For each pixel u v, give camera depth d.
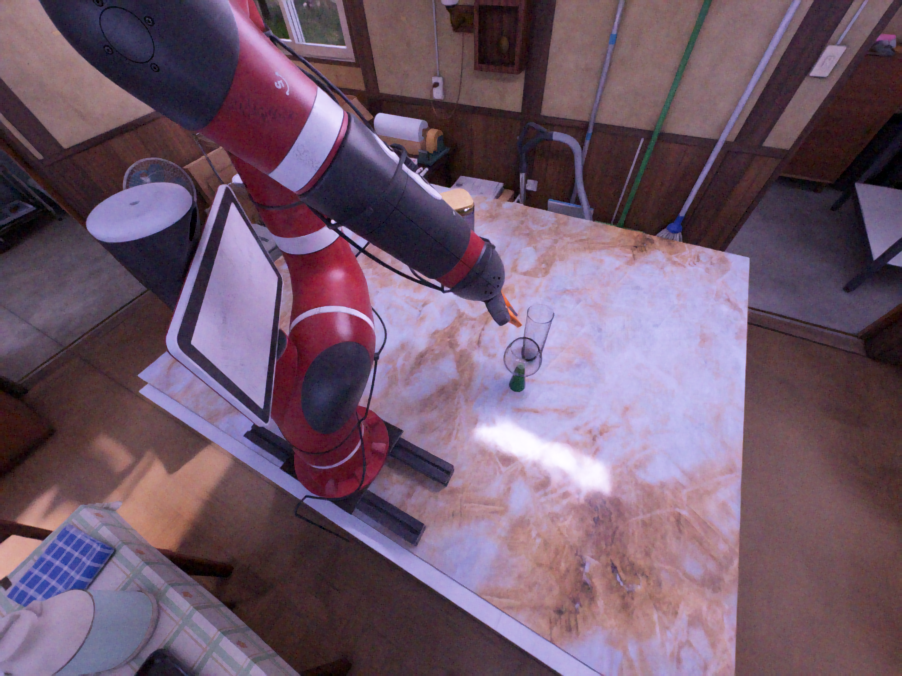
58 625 0.621
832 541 1.423
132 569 0.858
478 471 0.783
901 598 1.304
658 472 0.760
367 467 0.746
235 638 0.782
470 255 0.436
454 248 0.411
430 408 0.884
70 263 2.853
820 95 1.321
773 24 1.252
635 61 1.497
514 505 0.736
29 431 1.791
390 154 0.337
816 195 2.856
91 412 1.985
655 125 1.625
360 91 2.200
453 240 0.406
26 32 1.657
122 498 1.684
